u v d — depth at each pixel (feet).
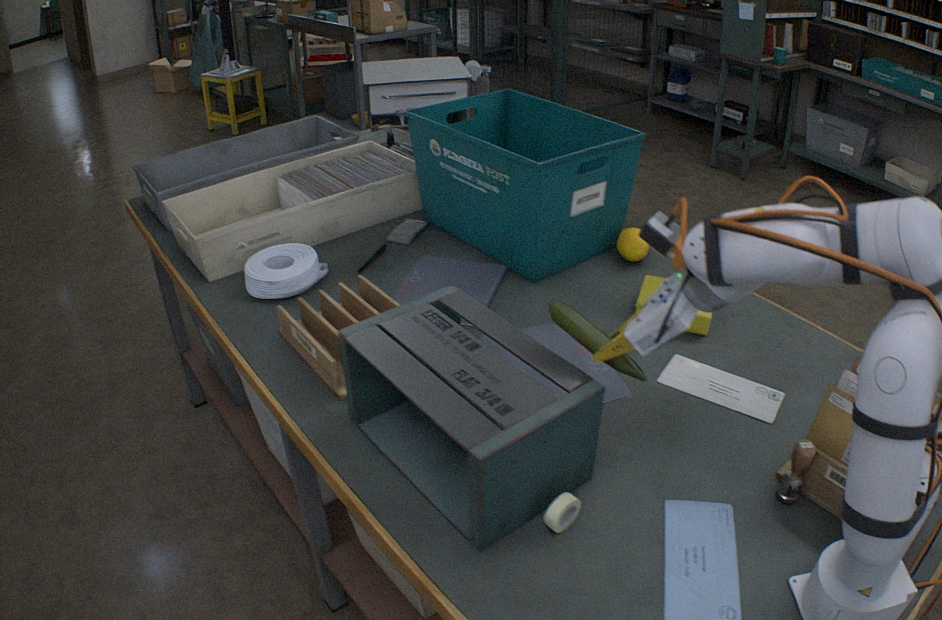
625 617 2.663
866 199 12.935
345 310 4.258
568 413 2.930
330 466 3.460
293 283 4.769
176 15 23.182
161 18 24.074
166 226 5.820
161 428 7.511
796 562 2.815
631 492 3.265
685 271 2.605
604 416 3.744
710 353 4.204
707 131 16.270
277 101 16.840
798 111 15.168
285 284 4.748
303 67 19.789
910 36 11.582
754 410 3.712
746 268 2.193
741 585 2.746
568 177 4.597
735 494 3.208
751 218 2.153
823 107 13.944
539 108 5.677
